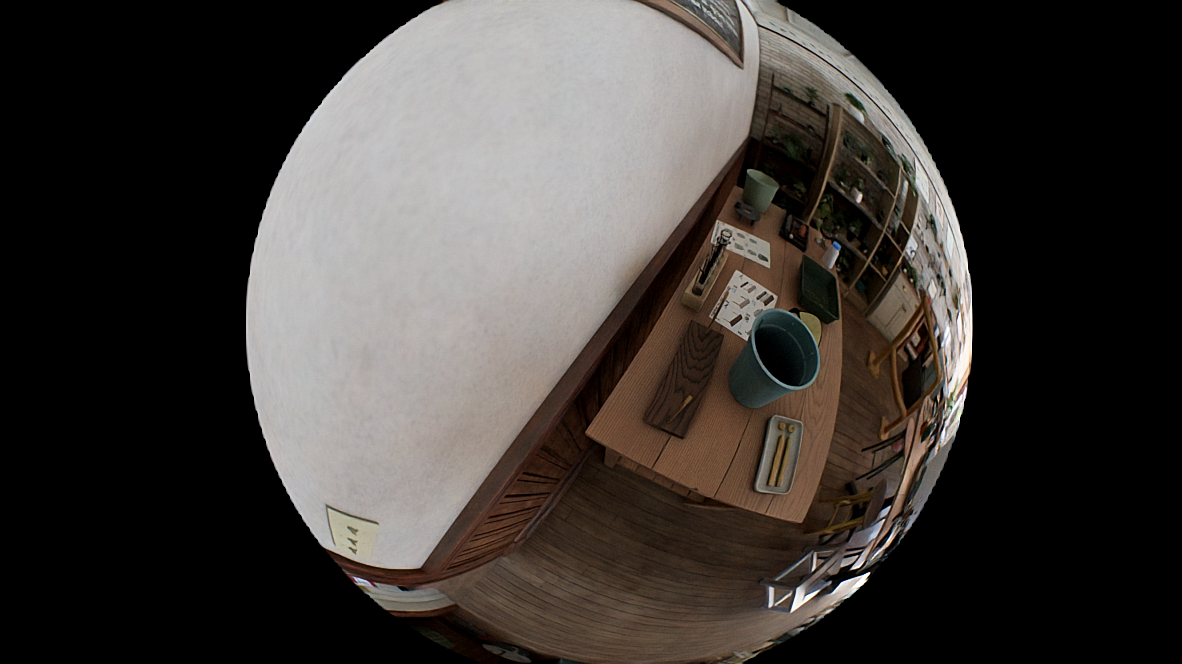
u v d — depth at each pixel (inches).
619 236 16.65
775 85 42.53
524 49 3.62
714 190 36.12
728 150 40.43
